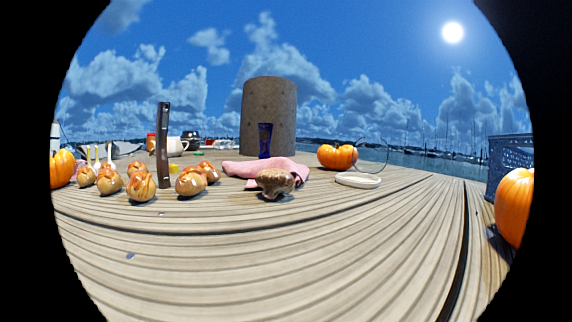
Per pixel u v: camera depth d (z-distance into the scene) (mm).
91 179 75
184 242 69
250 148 661
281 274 59
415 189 196
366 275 54
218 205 133
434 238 67
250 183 215
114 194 90
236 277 53
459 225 68
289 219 120
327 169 389
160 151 143
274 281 54
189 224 90
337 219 119
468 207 93
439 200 135
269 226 111
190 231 84
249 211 129
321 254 75
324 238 92
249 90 637
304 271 61
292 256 73
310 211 136
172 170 240
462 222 69
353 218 119
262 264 65
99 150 338
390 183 242
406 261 56
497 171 64
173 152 503
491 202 72
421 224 91
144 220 74
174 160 424
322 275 58
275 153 668
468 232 55
